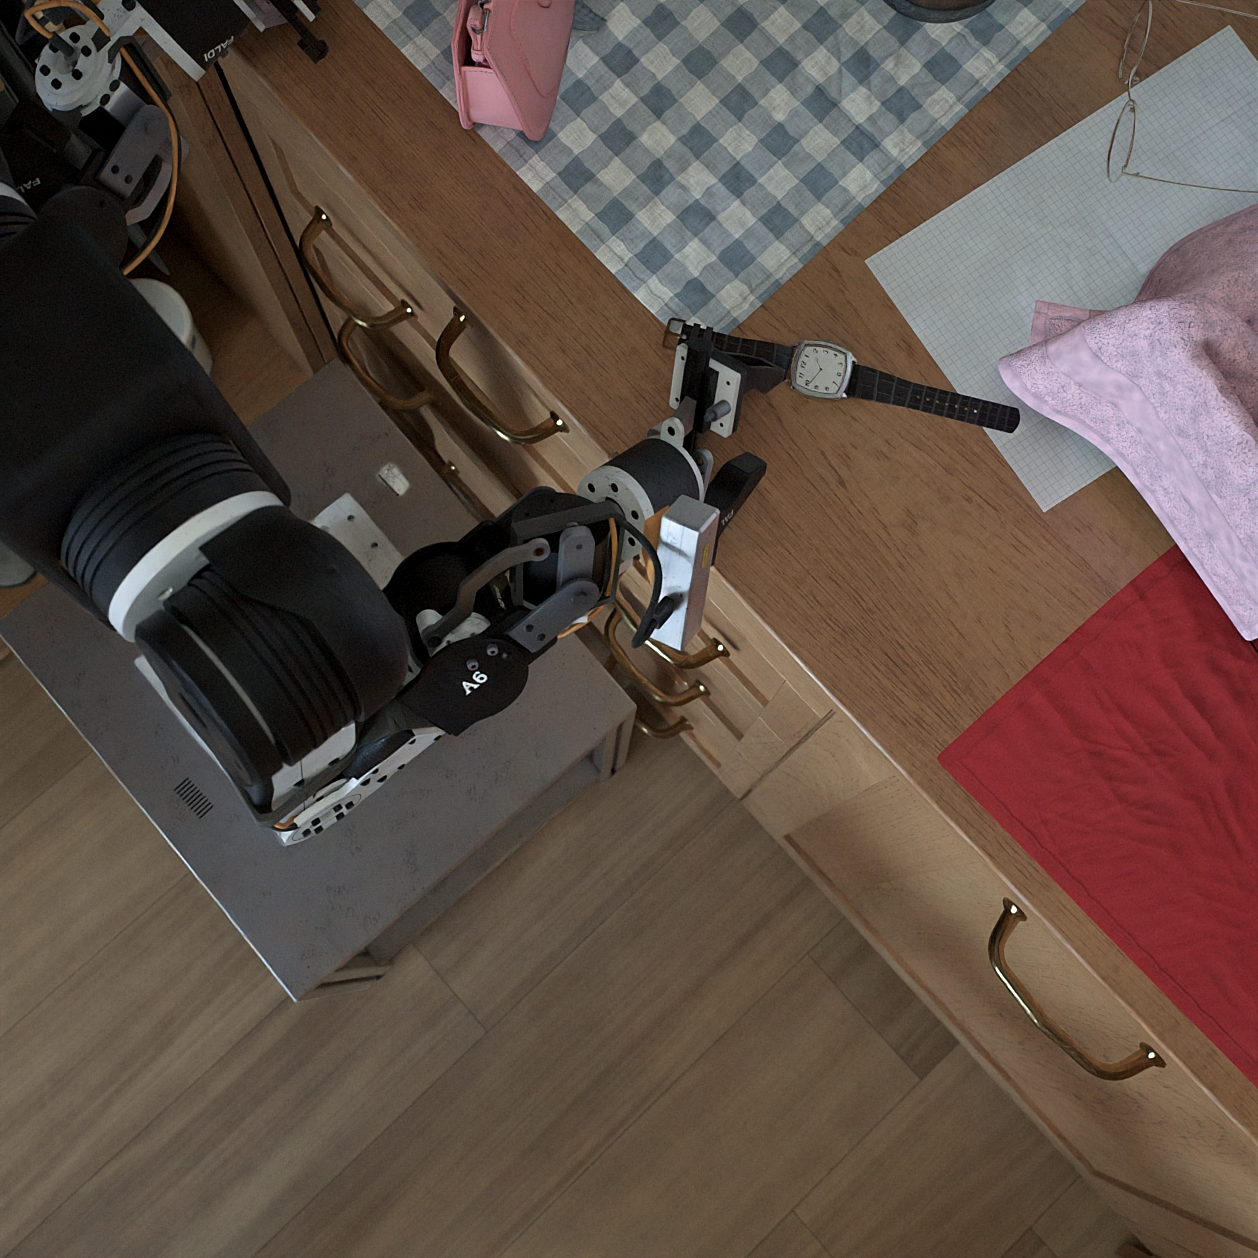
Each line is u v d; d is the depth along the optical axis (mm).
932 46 1112
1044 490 1055
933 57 1110
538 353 1070
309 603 711
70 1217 1824
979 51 1111
